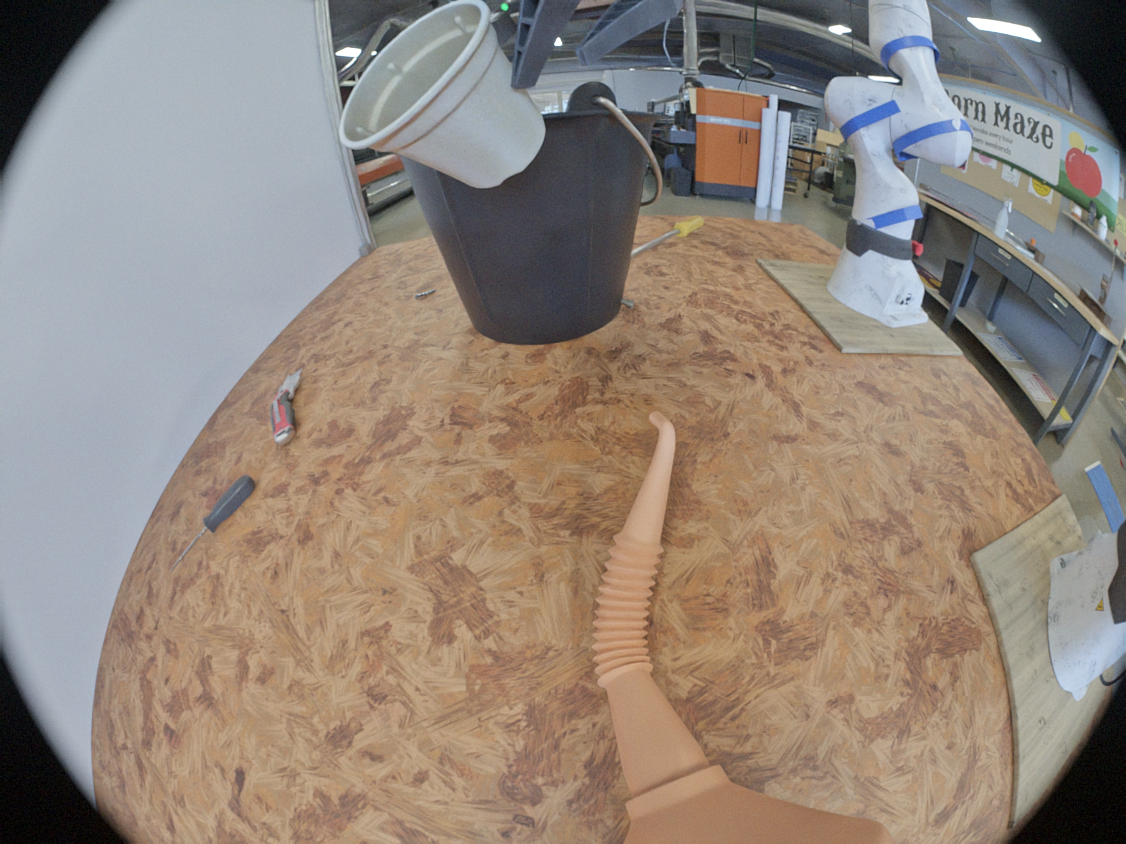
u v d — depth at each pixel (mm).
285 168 546
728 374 399
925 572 198
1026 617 114
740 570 239
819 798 107
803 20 3327
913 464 277
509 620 230
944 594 178
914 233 2349
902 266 410
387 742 162
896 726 123
